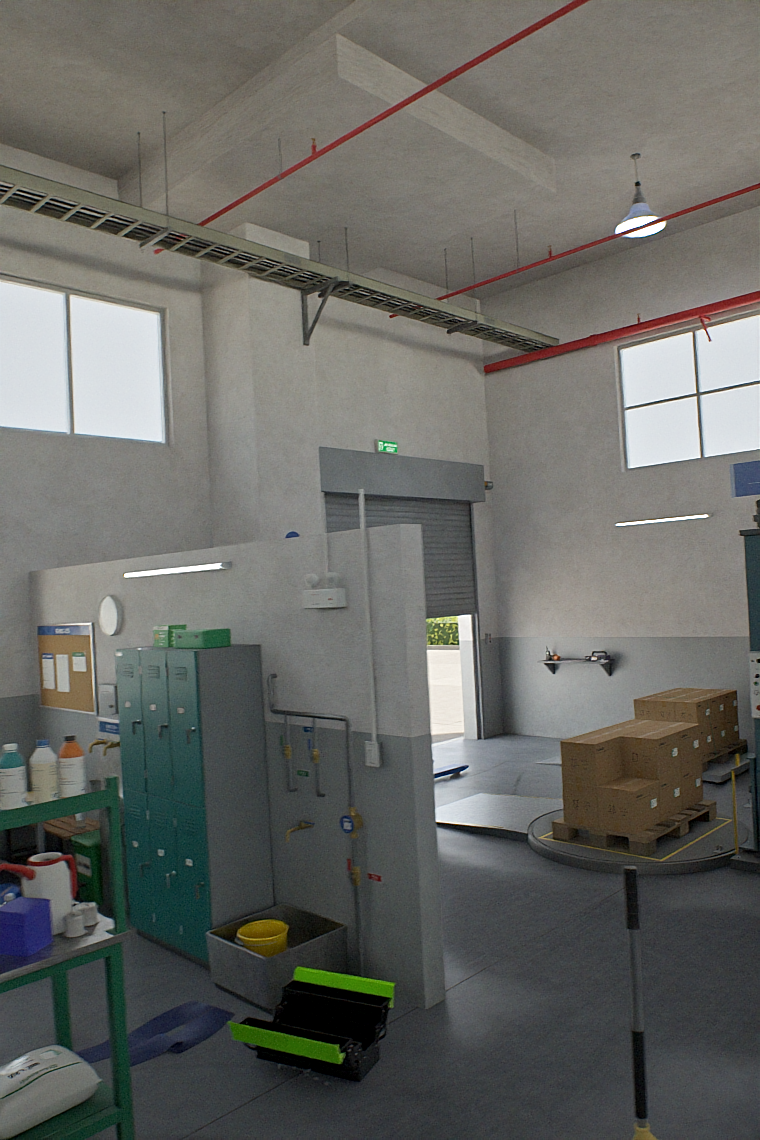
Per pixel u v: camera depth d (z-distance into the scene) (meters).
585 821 6.380
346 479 9.594
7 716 7.063
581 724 11.056
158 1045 3.884
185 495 8.422
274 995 4.145
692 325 9.885
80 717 6.637
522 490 11.620
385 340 10.608
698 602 9.916
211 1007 4.265
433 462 10.686
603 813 6.272
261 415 8.143
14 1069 3.090
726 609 9.685
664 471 10.173
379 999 3.861
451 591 11.163
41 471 7.380
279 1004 3.956
